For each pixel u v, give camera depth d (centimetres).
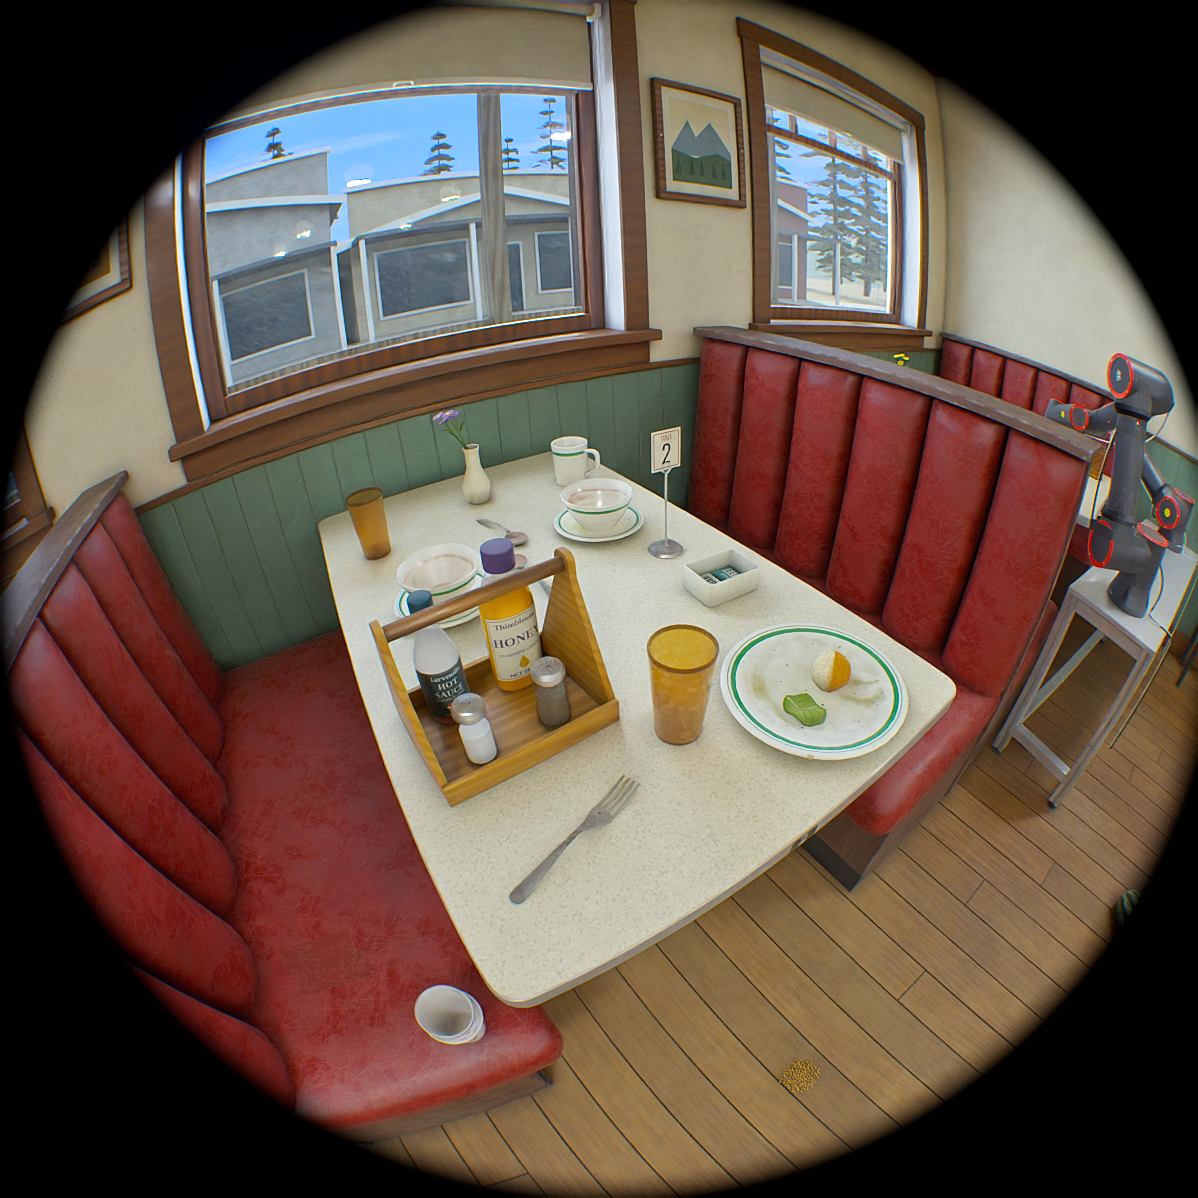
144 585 85.1
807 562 141.0
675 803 55.4
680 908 44.9
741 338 137.8
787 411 135.2
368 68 73.7
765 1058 77.4
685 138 119.1
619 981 97.1
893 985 86.1
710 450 161.4
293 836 79.4
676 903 45.4
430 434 130.6
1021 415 81.8
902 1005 81.2
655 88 104.7
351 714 106.7
